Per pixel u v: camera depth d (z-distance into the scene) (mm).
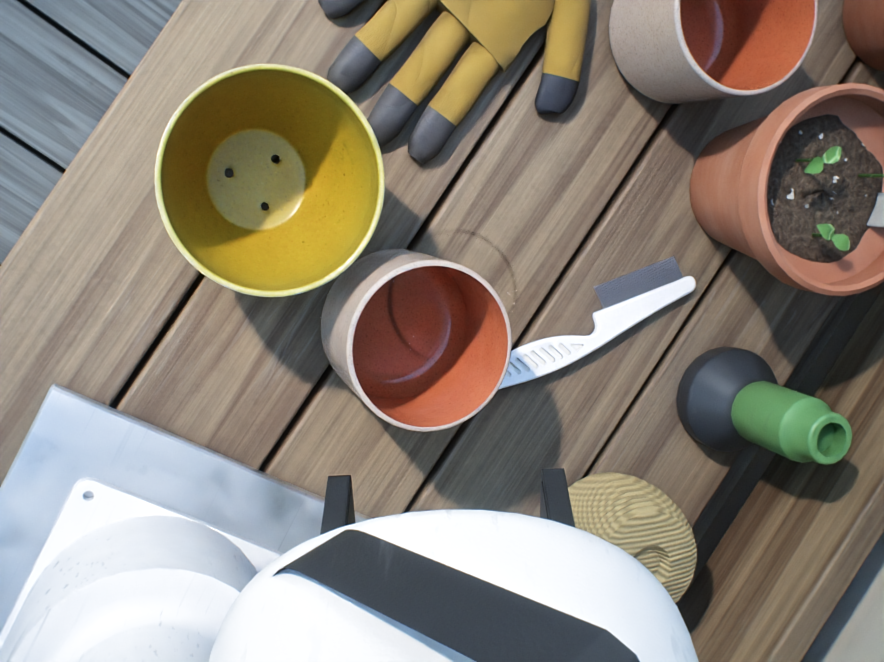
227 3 492
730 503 723
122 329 500
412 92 512
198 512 514
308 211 506
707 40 567
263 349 521
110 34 1255
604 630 109
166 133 424
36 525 492
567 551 144
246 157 501
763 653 538
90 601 430
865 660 554
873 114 514
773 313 607
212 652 148
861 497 543
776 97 587
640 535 522
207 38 491
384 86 520
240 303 514
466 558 139
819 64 592
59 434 489
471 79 519
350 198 483
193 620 441
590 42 549
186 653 412
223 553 485
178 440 507
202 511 515
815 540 553
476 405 477
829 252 522
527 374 557
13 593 493
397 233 533
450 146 534
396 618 122
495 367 485
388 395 536
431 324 545
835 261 525
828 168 515
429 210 536
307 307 525
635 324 581
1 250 1255
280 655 132
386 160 526
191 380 513
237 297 514
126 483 501
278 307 520
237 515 520
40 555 490
